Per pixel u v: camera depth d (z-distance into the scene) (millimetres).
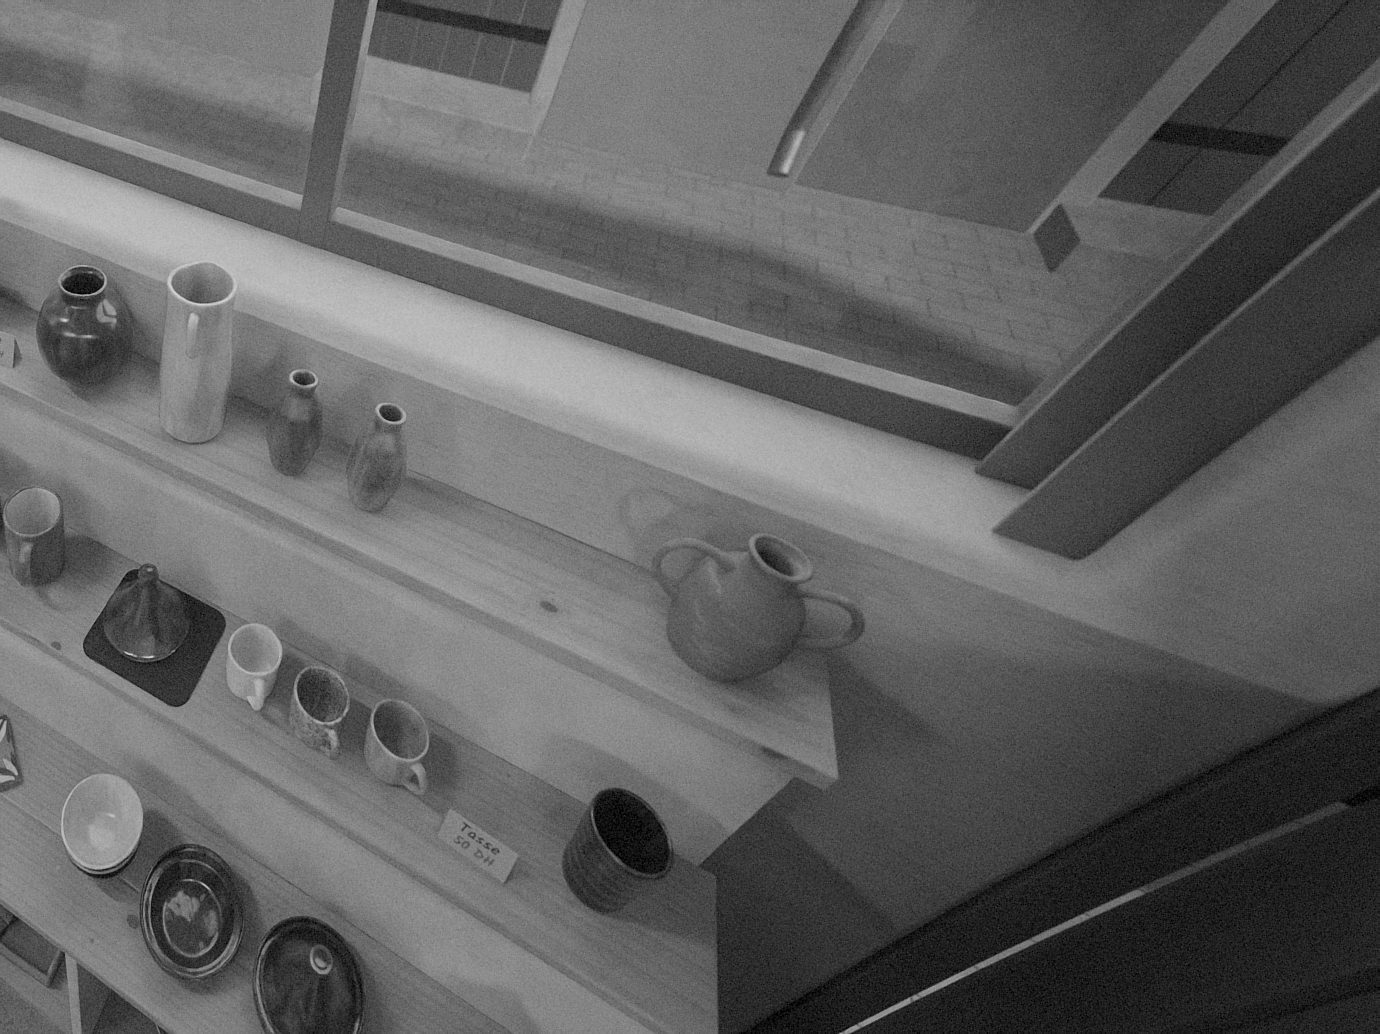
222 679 1047
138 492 1077
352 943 1056
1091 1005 858
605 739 892
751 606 765
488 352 919
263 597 1062
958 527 769
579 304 928
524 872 909
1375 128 608
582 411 862
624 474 868
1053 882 885
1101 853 845
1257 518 653
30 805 1154
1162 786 788
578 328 943
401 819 939
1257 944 752
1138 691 752
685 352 901
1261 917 756
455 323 955
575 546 932
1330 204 633
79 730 1186
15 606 1110
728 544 854
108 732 1141
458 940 956
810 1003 1155
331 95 939
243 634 1037
